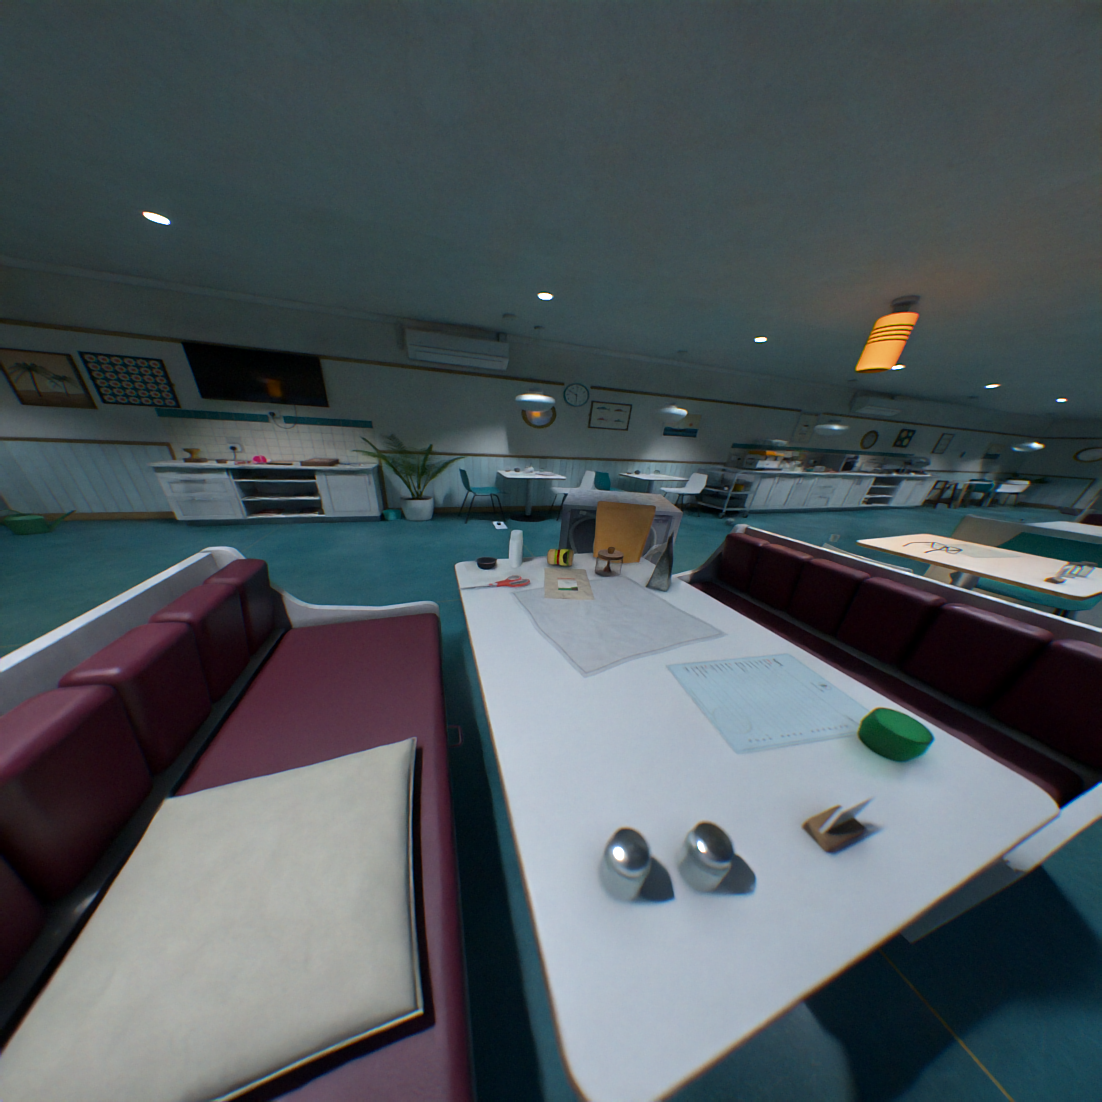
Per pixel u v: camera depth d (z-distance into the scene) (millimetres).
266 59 706
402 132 861
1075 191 932
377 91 760
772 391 5154
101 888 485
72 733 440
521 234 1267
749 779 456
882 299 1634
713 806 419
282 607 1093
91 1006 330
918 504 6877
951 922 761
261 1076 323
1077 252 1196
